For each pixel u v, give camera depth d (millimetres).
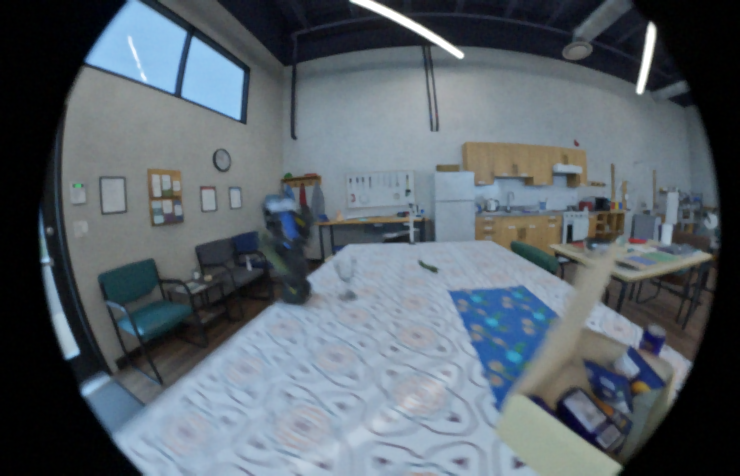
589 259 1123
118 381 730
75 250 670
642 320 1128
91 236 810
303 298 808
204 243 2006
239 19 2061
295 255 547
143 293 1177
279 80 3503
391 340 573
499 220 3086
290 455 230
